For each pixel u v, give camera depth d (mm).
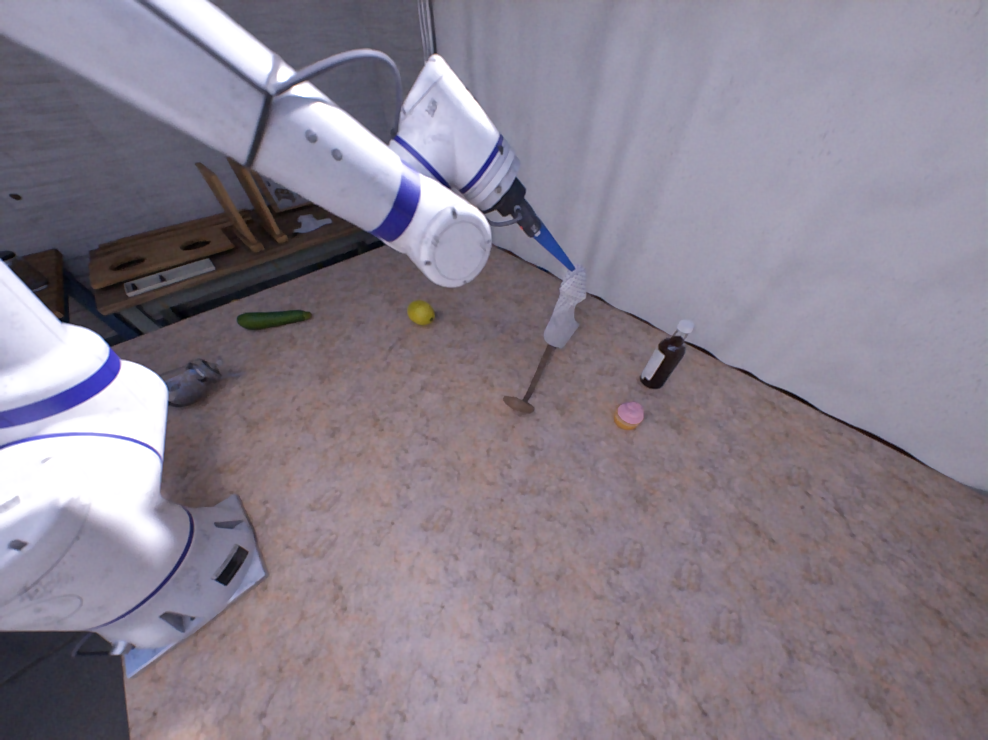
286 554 540
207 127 223
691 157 665
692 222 731
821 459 654
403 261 1194
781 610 487
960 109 425
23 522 294
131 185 1425
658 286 871
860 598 497
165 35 186
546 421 717
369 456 661
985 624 475
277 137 239
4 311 321
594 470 639
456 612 487
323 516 581
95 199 1379
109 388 411
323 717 414
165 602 416
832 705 420
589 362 840
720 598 497
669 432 697
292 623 478
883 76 456
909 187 488
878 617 481
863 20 442
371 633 470
